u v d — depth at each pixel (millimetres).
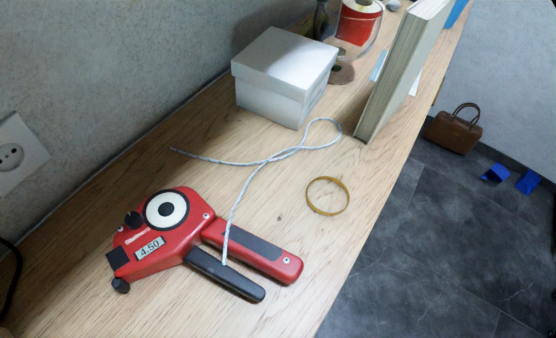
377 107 443
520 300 1187
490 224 1423
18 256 347
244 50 484
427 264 1291
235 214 415
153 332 321
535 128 1414
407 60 364
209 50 543
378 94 428
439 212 1455
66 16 297
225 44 574
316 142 503
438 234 1382
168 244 342
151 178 445
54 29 293
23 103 305
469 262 1299
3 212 343
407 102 579
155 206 370
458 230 1398
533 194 1548
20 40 267
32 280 343
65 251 370
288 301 350
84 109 382
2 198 334
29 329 308
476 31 1305
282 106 488
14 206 355
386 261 1295
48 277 347
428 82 625
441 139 1667
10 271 346
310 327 333
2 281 337
